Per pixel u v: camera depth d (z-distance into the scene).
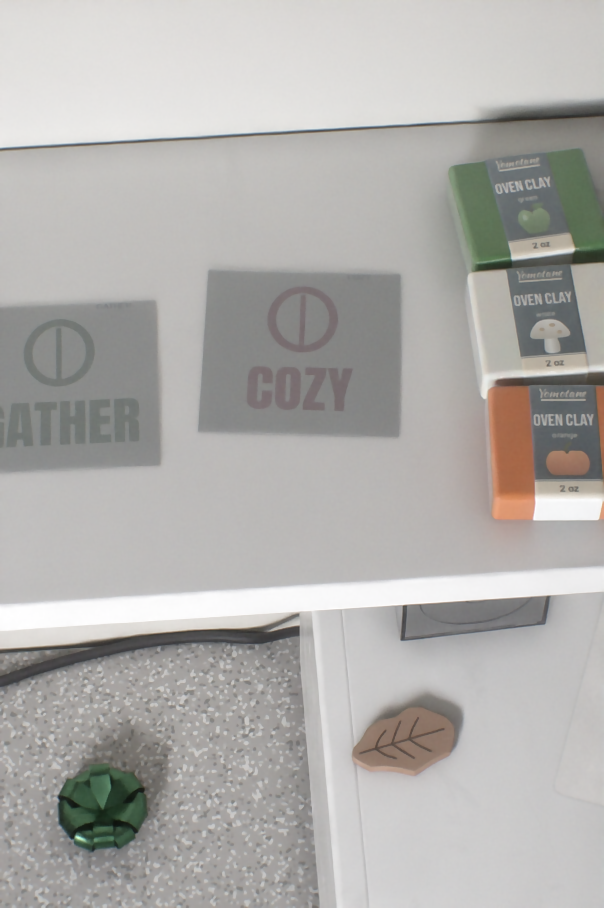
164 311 1.043
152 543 0.982
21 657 1.511
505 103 1.093
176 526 0.986
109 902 1.425
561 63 1.071
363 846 1.167
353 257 1.058
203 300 1.046
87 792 1.437
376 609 1.236
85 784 1.441
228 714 1.490
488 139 1.094
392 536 0.983
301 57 1.055
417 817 1.174
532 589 0.986
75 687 1.500
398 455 1.004
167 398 1.019
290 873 1.434
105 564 0.976
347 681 1.214
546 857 1.163
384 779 1.185
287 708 1.492
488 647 1.224
